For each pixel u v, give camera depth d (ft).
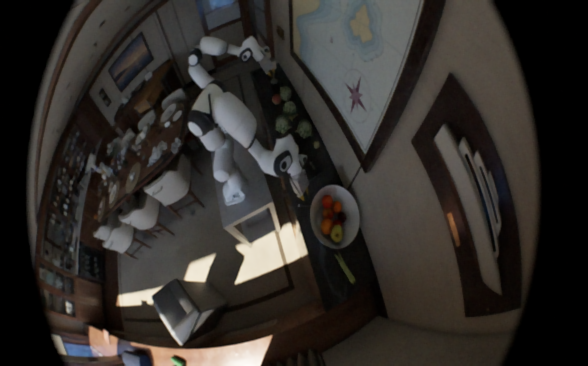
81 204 3.816
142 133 4.218
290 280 5.153
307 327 2.698
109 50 2.805
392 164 1.617
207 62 9.602
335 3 1.351
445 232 0.909
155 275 5.213
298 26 2.589
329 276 2.626
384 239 2.100
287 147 2.317
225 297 4.994
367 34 1.177
